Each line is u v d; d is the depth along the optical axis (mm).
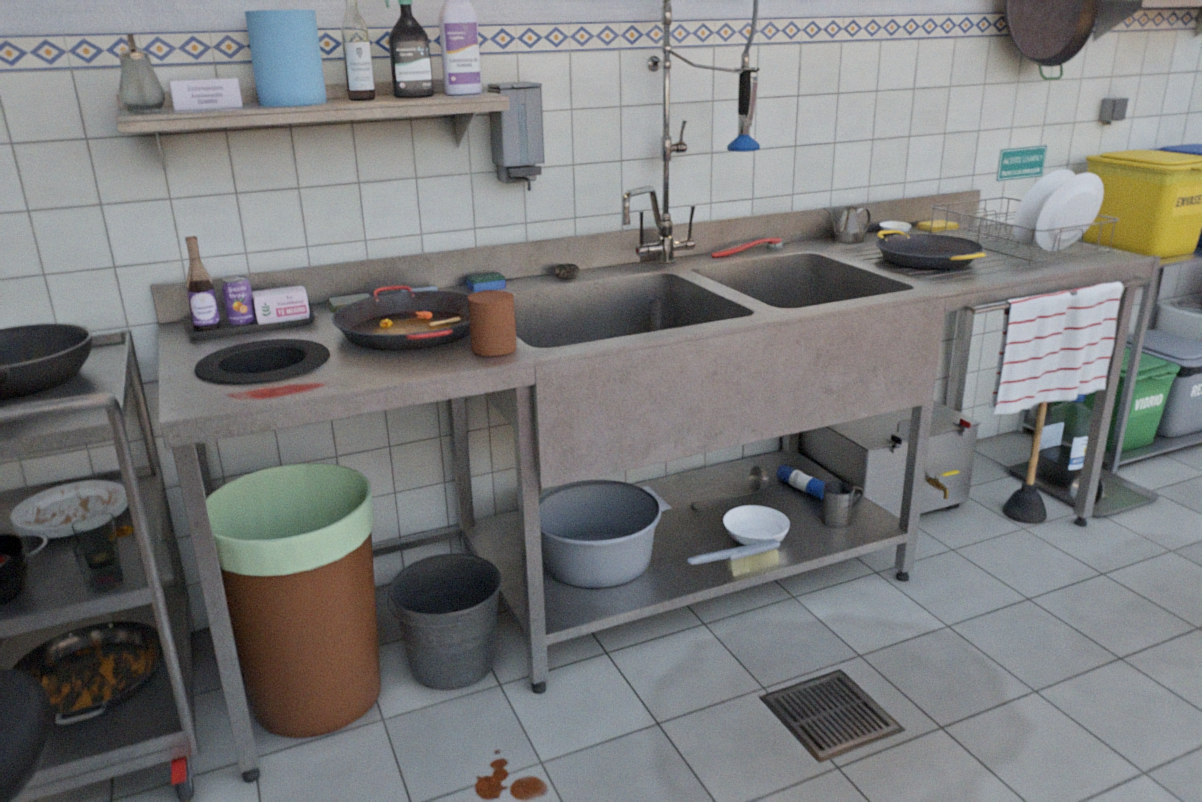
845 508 2724
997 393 2583
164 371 1987
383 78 2348
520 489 2141
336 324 2115
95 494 2230
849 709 2267
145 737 2001
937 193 3200
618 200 2722
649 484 3035
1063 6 3099
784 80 2813
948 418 3100
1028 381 2580
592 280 2614
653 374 2134
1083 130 3379
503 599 2470
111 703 2070
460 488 2744
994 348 3565
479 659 2366
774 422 2328
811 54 2822
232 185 2287
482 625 2326
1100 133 3418
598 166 2661
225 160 2263
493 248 2597
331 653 2153
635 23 2565
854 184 3045
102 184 2174
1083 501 3021
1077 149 3398
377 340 2060
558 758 2142
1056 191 2619
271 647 2108
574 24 2498
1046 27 3088
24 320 2201
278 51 2054
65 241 2181
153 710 2080
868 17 2859
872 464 2926
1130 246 3245
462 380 1945
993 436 3724
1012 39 3019
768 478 2942
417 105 2171
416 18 2340
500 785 2069
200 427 1759
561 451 2102
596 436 2127
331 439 2607
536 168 2474
